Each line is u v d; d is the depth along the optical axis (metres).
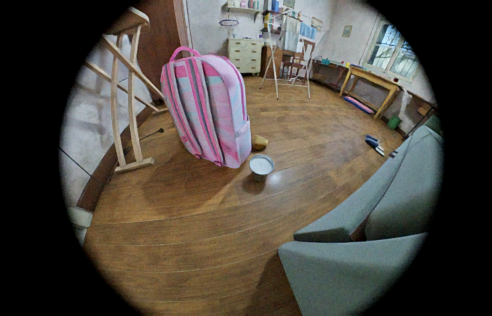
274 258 0.265
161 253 0.233
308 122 0.838
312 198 0.410
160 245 0.250
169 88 0.241
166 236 0.276
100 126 0.349
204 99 0.242
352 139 0.739
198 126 0.360
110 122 0.429
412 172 0.075
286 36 0.823
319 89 2.057
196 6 0.922
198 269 0.226
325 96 1.640
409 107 0.847
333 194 0.418
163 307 0.118
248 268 0.244
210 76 0.210
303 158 0.561
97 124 0.327
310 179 0.473
